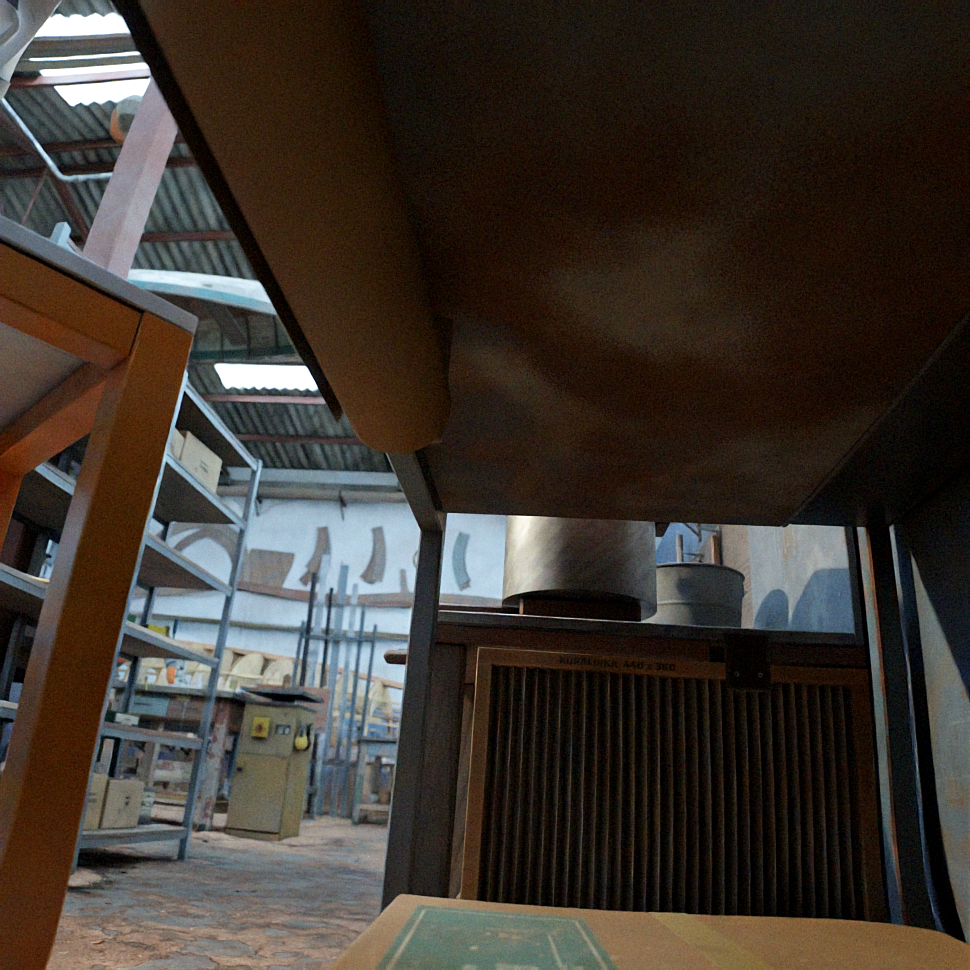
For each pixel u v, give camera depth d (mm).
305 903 2414
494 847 789
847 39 378
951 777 860
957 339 614
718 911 745
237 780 4524
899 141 434
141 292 519
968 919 825
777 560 1485
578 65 412
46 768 412
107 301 501
